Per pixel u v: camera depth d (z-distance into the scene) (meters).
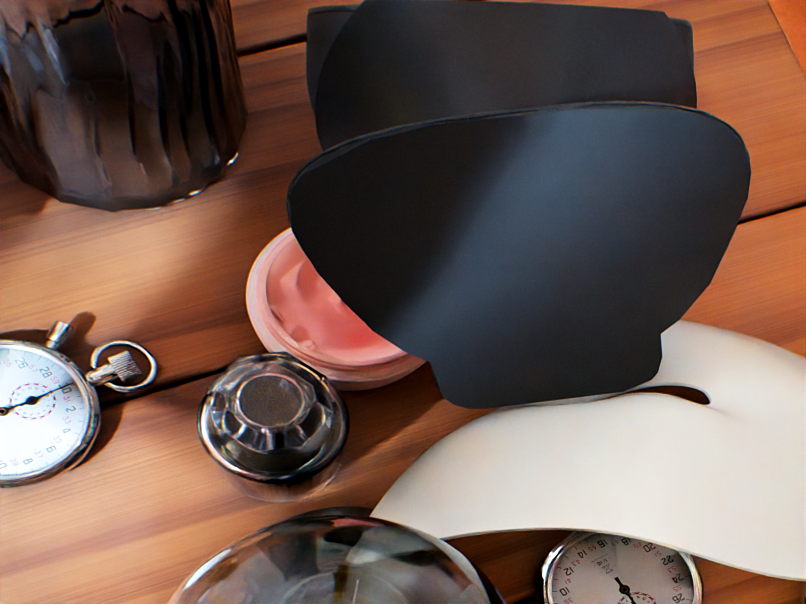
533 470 0.335
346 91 0.342
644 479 0.333
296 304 0.381
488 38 0.327
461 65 0.328
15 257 0.400
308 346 0.380
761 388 0.379
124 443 0.402
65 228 0.404
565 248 0.331
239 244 0.416
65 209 0.405
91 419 0.389
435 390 0.426
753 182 0.459
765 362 0.392
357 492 0.417
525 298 0.341
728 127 0.313
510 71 0.329
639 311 0.350
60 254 0.403
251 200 0.419
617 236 0.331
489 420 0.367
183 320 0.410
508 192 0.317
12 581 0.390
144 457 0.403
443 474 0.350
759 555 0.333
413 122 0.335
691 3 0.461
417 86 0.332
